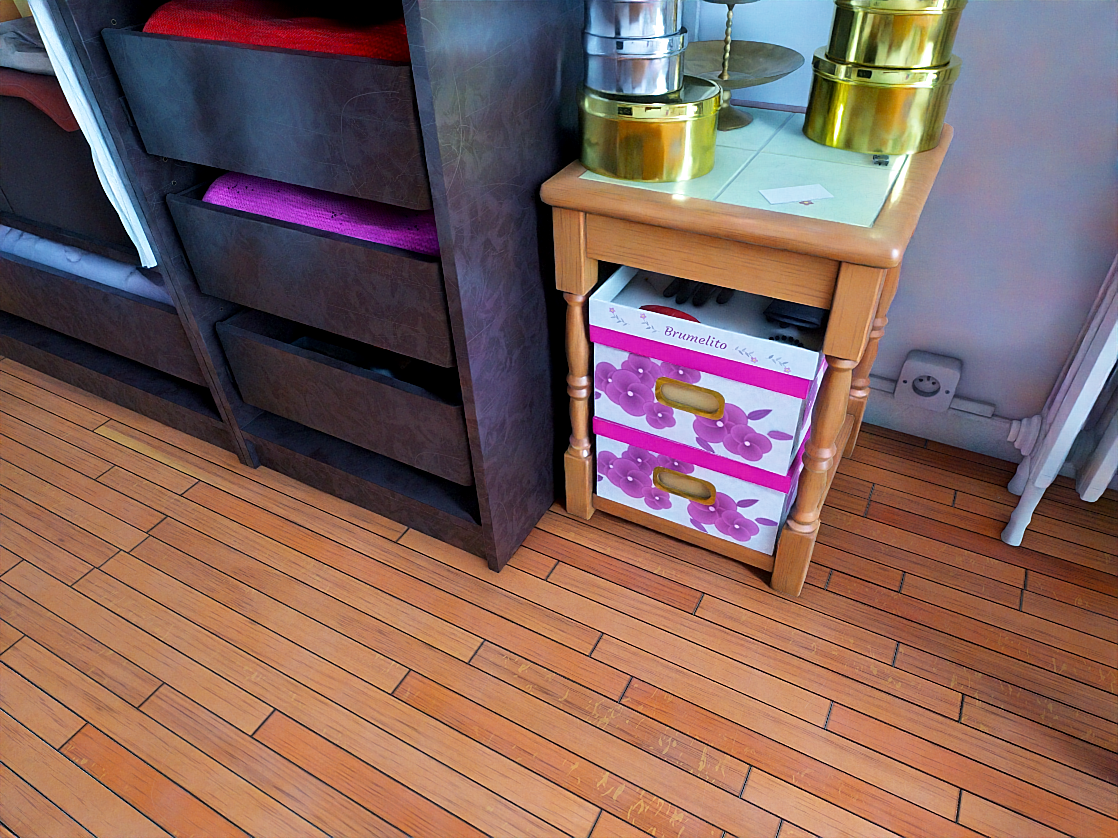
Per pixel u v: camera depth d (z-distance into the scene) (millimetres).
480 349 841
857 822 784
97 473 1256
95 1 834
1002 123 951
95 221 1075
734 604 1003
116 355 1374
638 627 981
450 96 672
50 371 1470
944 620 971
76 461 1283
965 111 963
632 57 754
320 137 756
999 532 1082
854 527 1100
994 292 1073
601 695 910
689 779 825
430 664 950
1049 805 790
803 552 950
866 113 819
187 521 1162
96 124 916
